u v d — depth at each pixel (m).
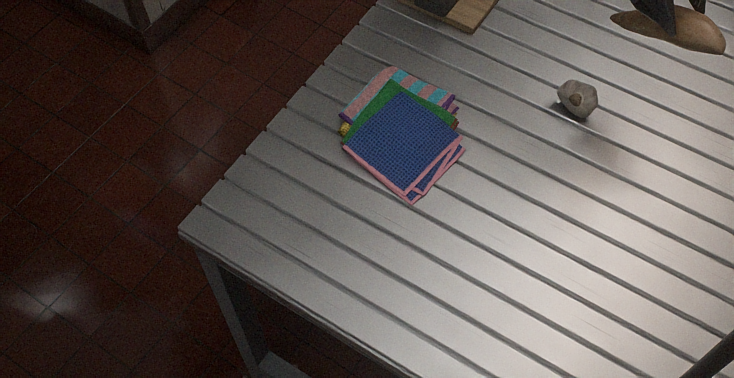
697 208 1.176
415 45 1.360
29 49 2.462
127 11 2.311
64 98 2.353
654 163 1.231
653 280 1.112
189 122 2.299
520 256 1.135
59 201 2.155
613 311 1.087
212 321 1.959
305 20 2.519
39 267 2.045
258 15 2.533
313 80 1.319
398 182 1.193
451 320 1.082
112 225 2.112
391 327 1.077
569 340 1.065
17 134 2.281
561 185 1.200
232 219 1.174
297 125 1.268
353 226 1.165
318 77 1.322
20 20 2.531
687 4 1.407
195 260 2.052
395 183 1.193
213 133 2.277
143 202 2.151
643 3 1.101
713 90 1.299
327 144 1.247
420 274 1.121
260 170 1.221
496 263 1.129
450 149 1.228
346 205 1.185
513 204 1.183
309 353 1.911
